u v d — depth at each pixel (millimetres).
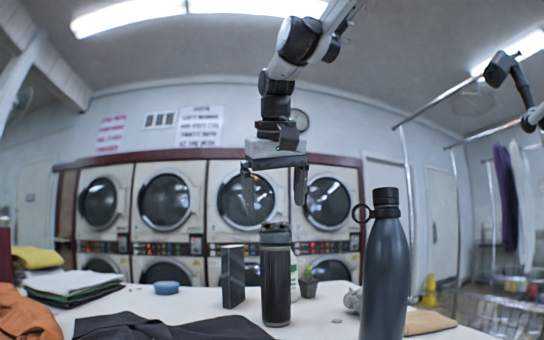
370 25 1266
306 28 164
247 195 345
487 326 753
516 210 751
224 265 549
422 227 2621
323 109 2347
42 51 563
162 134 1918
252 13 1210
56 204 1523
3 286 190
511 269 2108
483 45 962
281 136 241
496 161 684
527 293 720
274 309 433
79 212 1556
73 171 1613
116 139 1777
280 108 288
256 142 298
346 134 2397
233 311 529
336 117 2380
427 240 2640
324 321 462
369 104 2505
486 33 801
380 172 2572
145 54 1427
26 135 1321
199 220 1970
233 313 514
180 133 1962
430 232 2644
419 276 2565
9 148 1188
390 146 2552
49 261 465
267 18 1282
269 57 1830
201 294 667
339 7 135
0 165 1117
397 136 2599
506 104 1642
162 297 587
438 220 2707
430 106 754
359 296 446
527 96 161
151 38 1242
